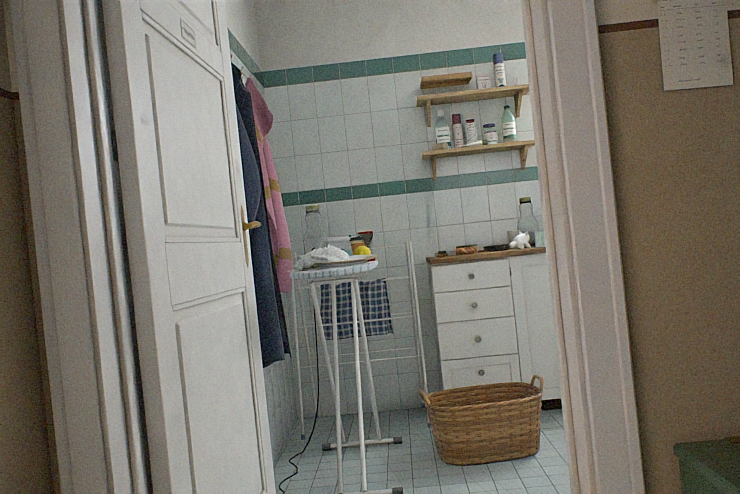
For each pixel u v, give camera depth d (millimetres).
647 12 1202
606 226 1186
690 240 1203
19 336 1187
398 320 3863
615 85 1206
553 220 1277
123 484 1280
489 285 3472
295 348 3511
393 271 3862
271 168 3053
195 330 1648
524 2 1285
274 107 3880
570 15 1188
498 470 2716
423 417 3643
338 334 3556
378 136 3859
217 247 1880
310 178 3875
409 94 3851
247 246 2204
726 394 1202
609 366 1190
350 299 3555
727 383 1202
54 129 1223
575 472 1288
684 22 1199
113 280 1318
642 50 1203
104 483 1227
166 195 1549
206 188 1851
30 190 1221
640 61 1204
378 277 3865
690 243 1203
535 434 2846
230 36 3119
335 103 3867
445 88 3843
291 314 3885
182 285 1579
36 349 1237
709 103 1200
